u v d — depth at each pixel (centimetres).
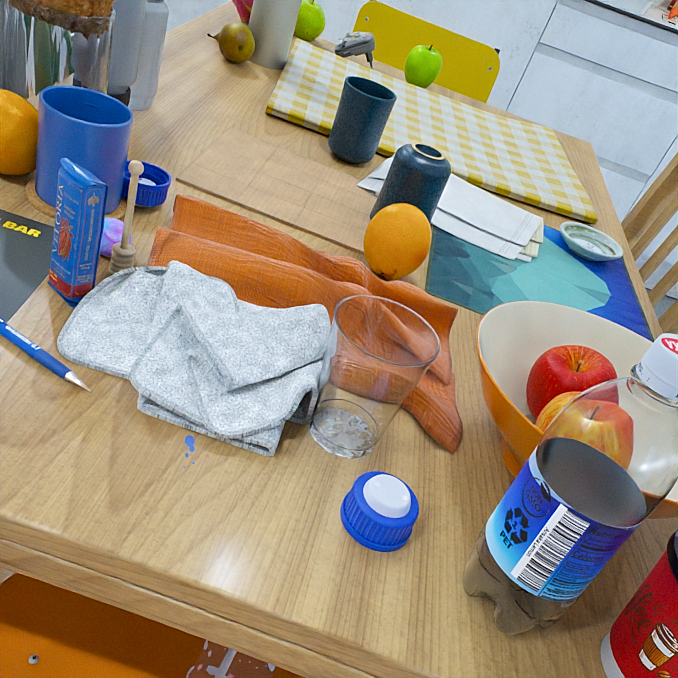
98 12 71.5
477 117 144.7
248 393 55.9
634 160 275.8
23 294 59.9
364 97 99.7
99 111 72.5
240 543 47.1
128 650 70.8
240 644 46.1
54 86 69.2
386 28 180.6
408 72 150.3
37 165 69.7
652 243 291.0
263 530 48.5
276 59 129.7
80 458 48.5
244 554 46.6
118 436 51.0
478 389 70.2
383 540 49.8
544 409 58.3
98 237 58.2
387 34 180.9
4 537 44.6
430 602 48.3
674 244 125.1
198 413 53.7
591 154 153.7
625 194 282.8
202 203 75.7
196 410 53.8
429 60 147.6
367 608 46.4
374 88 106.0
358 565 48.8
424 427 61.7
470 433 64.2
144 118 95.6
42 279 62.2
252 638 45.6
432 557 51.4
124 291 62.6
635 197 282.8
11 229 66.5
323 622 44.6
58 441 49.1
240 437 53.3
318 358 59.9
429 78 149.6
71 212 56.0
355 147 103.8
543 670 47.2
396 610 47.0
